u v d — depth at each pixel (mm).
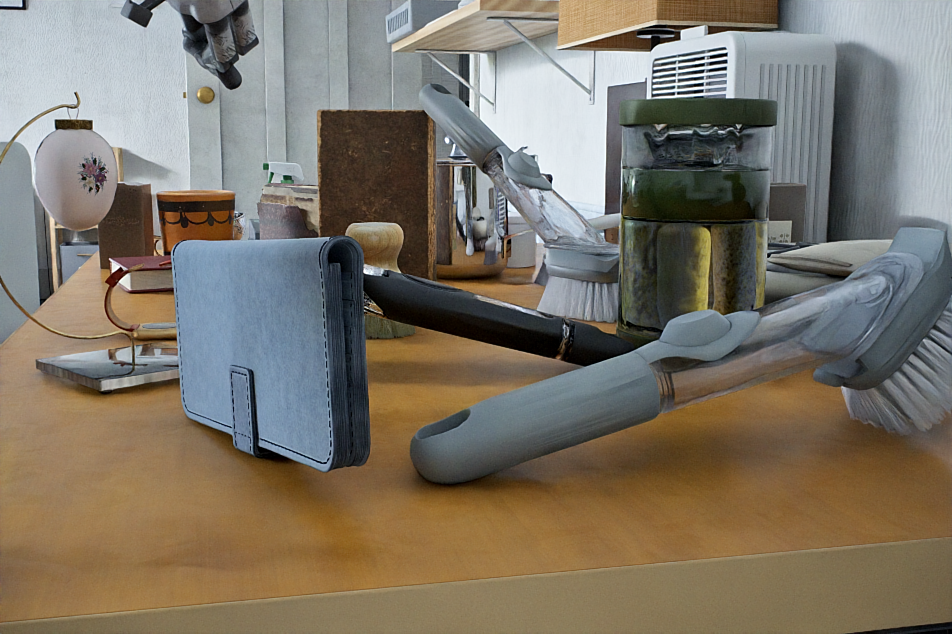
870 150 1163
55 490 466
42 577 374
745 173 701
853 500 458
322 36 3501
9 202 2144
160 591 363
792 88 1166
